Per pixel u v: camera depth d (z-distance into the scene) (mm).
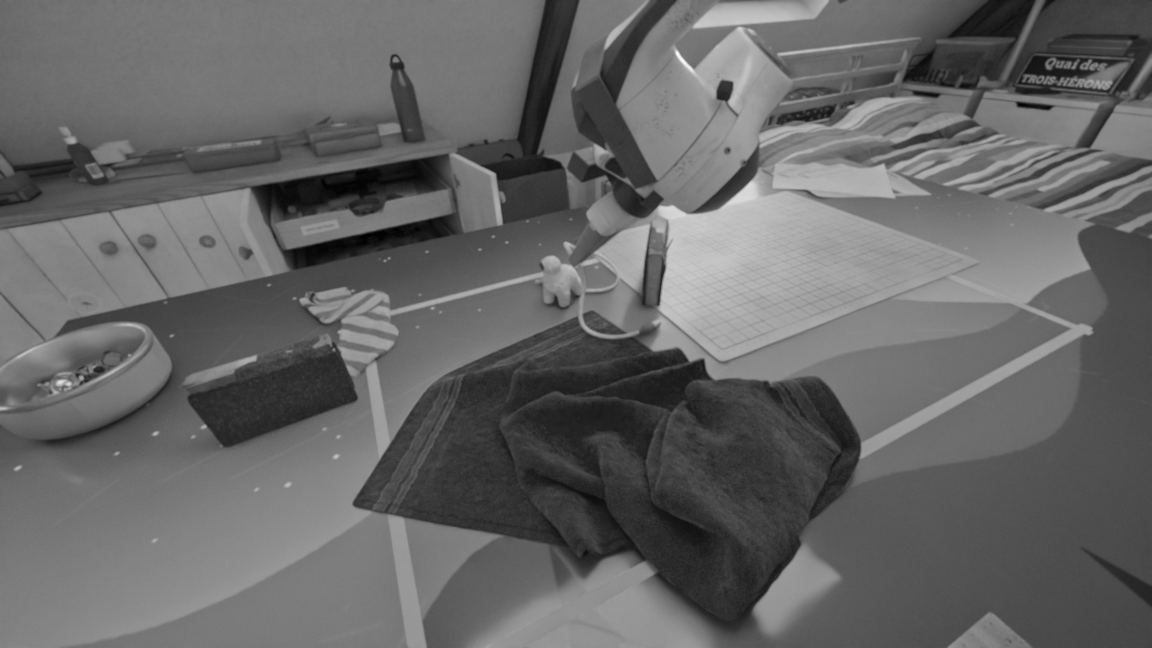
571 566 398
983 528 411
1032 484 445
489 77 1911
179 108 1498
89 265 1206
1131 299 694
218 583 398
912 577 379
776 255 854
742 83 385
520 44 1823
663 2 311
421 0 1501
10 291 1157
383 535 429
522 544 416
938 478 454
